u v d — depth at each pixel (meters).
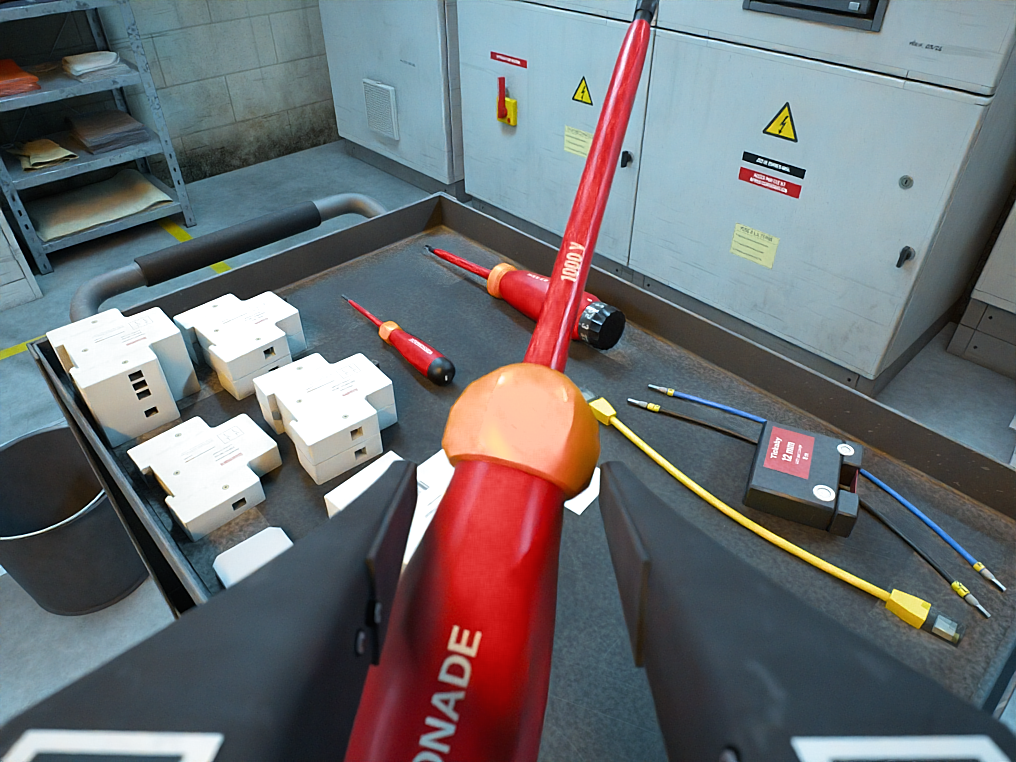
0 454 1.317
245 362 0.500
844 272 1.669
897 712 0.059
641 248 2.115
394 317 0.597
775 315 1.866
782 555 0.399
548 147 2.219
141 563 1.379
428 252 0.688
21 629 1.315
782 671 0.065
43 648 1.285
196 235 2.608
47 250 2.357
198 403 0.508
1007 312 1.839
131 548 1.336
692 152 1.836
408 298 0.621
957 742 0.055
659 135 1.889
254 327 0.522
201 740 0.055
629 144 1.977
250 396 0.514
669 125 1.852
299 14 2.987
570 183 2.217
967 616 0.367
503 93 2.220
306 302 0.616
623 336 0.573
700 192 1.872
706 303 2.068
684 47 1.720
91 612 1.341
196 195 2.898
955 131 1.367
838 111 1.516
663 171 1.931
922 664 0.346
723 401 0.507
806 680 0.064
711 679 0.066
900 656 0.349
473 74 2.327
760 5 1.534
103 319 0.499
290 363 0.530
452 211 0.713
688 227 1.952
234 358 0.492
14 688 1.223
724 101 1.705
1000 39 1.248
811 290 1.755
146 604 1.360
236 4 2.794
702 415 0.495
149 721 0.057
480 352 0.556
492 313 0.601
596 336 0.528
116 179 2.726
